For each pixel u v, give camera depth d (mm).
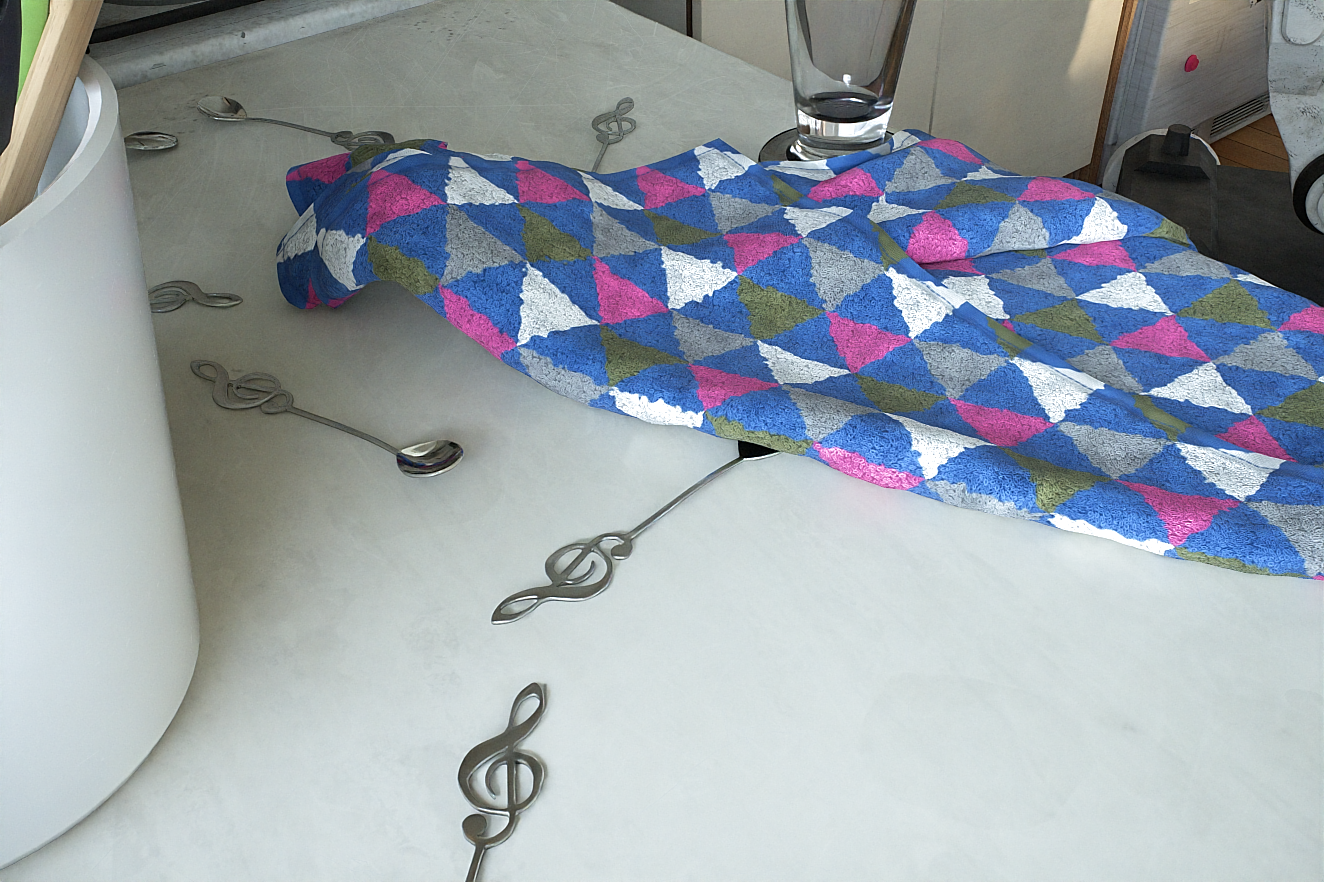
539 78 693
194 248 558
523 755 338
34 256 239
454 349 491
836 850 315
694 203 543
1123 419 431
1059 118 2177
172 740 347
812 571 391
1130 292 503
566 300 467
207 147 637
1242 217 2032
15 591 267
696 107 658
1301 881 305
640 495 421
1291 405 443
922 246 510
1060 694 351
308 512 419
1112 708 347
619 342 459
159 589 320
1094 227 522
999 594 381
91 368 266
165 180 610
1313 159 1849
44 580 273
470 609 383
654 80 687
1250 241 1973
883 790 328
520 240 474
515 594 384
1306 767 330
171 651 334
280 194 596
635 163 610
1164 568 388
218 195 597
